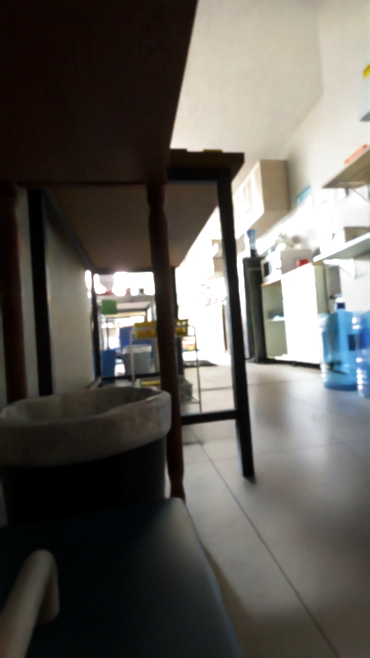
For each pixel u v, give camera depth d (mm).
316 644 367
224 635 178
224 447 1028
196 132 3393
